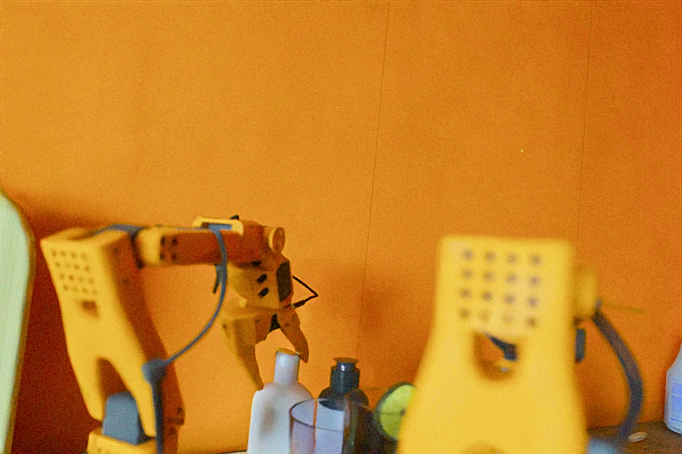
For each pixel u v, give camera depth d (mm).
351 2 740
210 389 627
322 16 715
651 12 1144
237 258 377
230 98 646
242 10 656
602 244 1037
